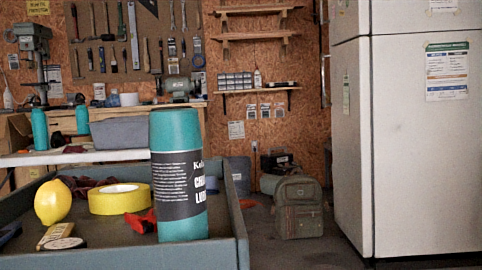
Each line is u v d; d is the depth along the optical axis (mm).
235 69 4703
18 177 4319
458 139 2586
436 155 2597
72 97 4061
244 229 638
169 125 612
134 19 4539
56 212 881
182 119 615
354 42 2578
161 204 635
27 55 4619
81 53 4607
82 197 1093
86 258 588
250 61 4694
